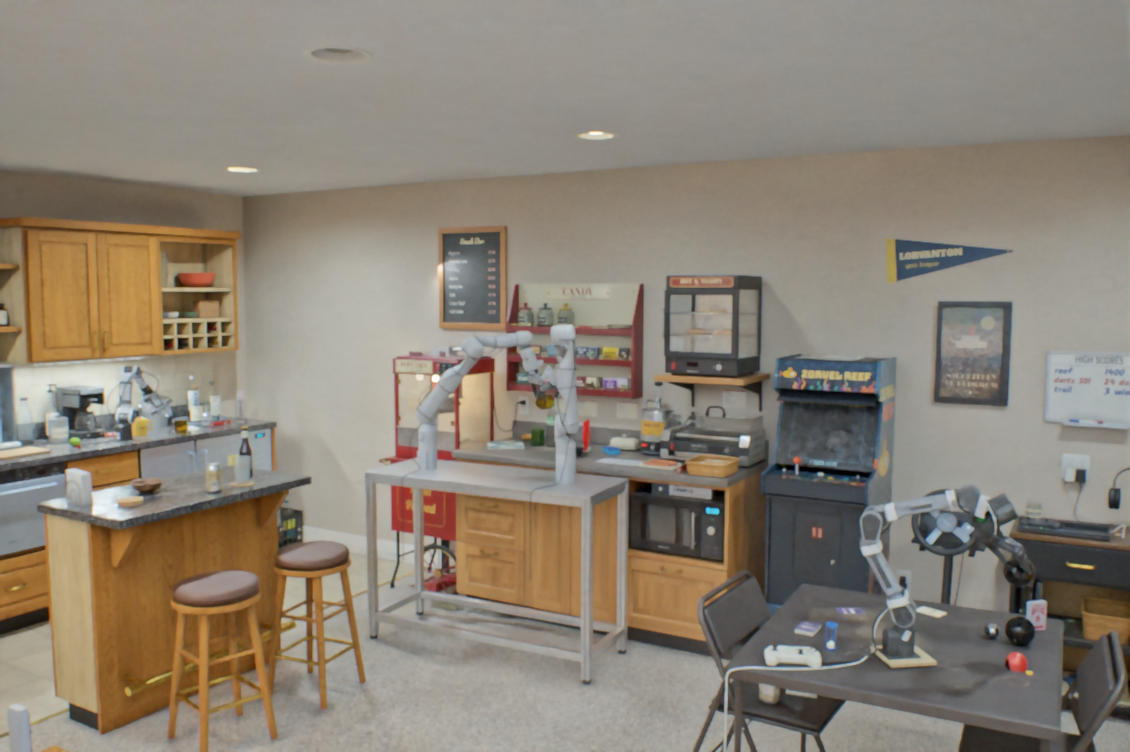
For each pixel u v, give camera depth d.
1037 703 2.370
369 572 4.705
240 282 6.630
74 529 3.636
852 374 4.169
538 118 3.674
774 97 3.259
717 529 4.407
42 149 4.404
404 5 2.225
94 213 5.624
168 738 3.603
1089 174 4.007
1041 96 3.187
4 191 5.140
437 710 3.923
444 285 5.764
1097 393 4.050
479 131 3.971
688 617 4.472
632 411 5.199
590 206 5.233
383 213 5.978
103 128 3.858
